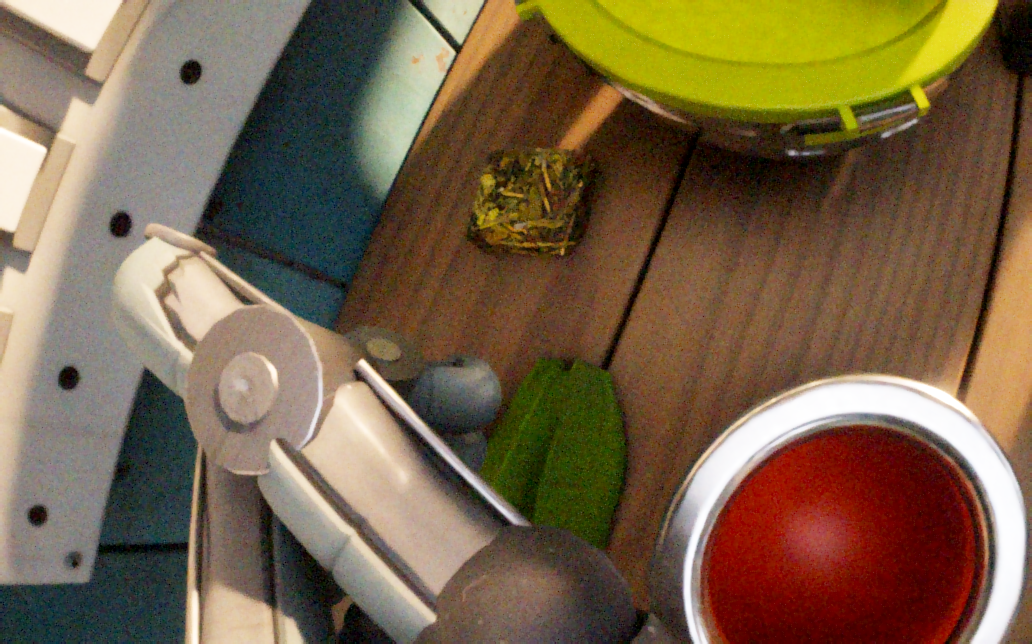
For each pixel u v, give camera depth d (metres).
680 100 0.169
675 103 0.173
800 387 0.133
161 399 0.245
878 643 0.163
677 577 0.133
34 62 0.119
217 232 1.626
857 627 0.175
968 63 0.229
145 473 0.246
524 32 0.317
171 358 0.076
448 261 0.304
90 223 0.151
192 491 0.274
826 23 0.157
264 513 0.082
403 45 0.299
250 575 0.074
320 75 0.263
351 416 0.072
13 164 0.117
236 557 0.076
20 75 0.117
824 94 0.152
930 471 0.169
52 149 0.132
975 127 0.224
